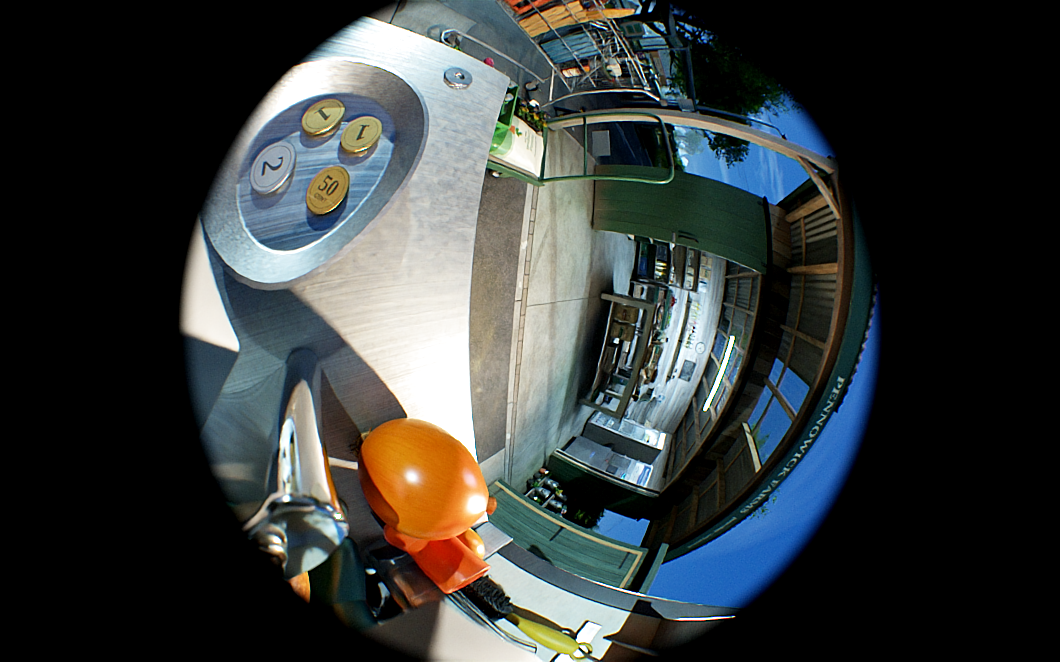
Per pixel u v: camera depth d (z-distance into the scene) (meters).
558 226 1.647
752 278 1.741
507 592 0.096
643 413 4.908
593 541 1.150
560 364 2.339
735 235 1.066
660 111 0.540
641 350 2.569
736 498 0.508
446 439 0.088
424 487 0.057
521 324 1.625
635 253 4.114
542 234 1.518
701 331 3.683
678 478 1.794
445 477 0.067
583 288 2.306
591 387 3.690
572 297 2.148
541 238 1.522
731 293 2.846
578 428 3.971
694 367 3.877
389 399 0.100
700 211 1.274
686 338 3.875
